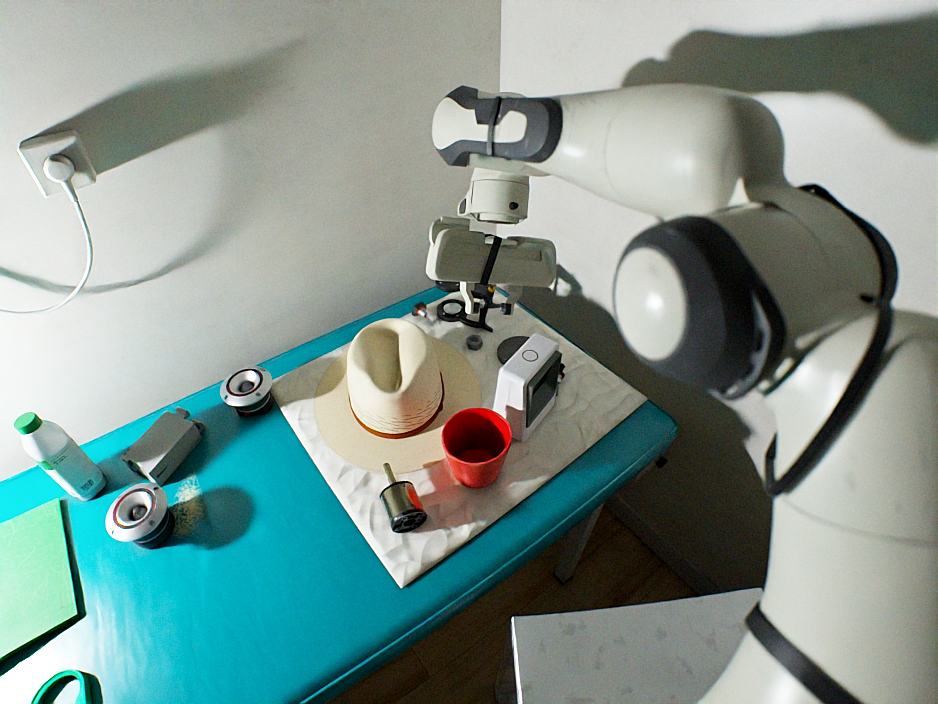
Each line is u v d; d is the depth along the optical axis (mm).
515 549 683
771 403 263
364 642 582
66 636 571
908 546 195
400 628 599
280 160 862
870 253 273
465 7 900
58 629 578
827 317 237
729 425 904
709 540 1073
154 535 659
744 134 280
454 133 541
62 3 552
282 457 811
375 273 1147
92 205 702
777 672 242
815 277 249
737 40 607
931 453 189
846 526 212
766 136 282
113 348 846
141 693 524
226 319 970
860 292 266
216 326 964
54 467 662
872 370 201
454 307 1094
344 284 1109
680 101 309
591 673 567
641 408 874
